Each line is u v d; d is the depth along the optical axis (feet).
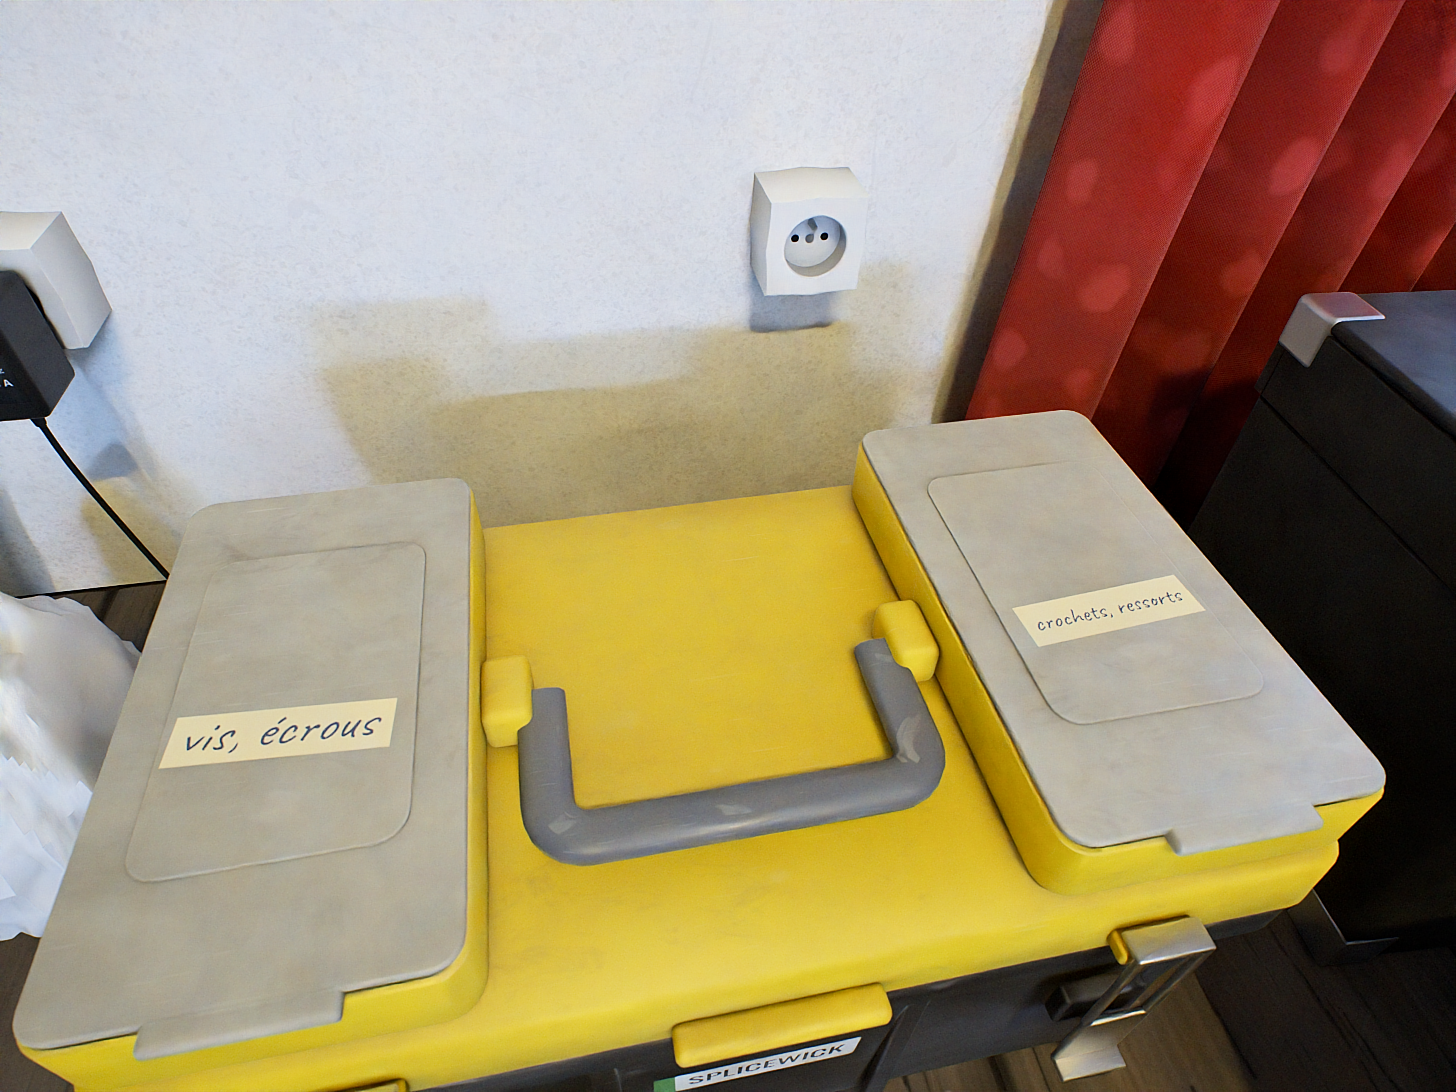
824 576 1.276
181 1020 0.729
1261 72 1.593
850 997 0.915
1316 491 1.513
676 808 0.952
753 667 1.153
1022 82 1.762
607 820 0.941
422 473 2.159
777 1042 0.888
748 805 0.956
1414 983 1.568
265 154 1.609
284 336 1.854
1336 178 1.723
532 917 0.912
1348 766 0.920
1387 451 1.365
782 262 1.777
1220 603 1.086
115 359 1.824
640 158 1.732
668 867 0.953
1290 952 1.604
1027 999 1.196
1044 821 0.892
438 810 0.870
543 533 1.334
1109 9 1.505
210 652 1.005
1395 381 1.343
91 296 1.678
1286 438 1.574
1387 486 1.369
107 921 0.787
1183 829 0.866
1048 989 1.176
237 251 1.718
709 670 1.149
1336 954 1.538
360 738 0.924
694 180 1.781
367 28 1.502
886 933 0.905
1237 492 1.712
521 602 1.231
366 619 1.044
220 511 1.185
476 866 0.866
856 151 1.799
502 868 0.950
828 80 1.694
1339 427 1.455
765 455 2.314
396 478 2.156
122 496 2.053
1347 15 1.454
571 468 2.230
